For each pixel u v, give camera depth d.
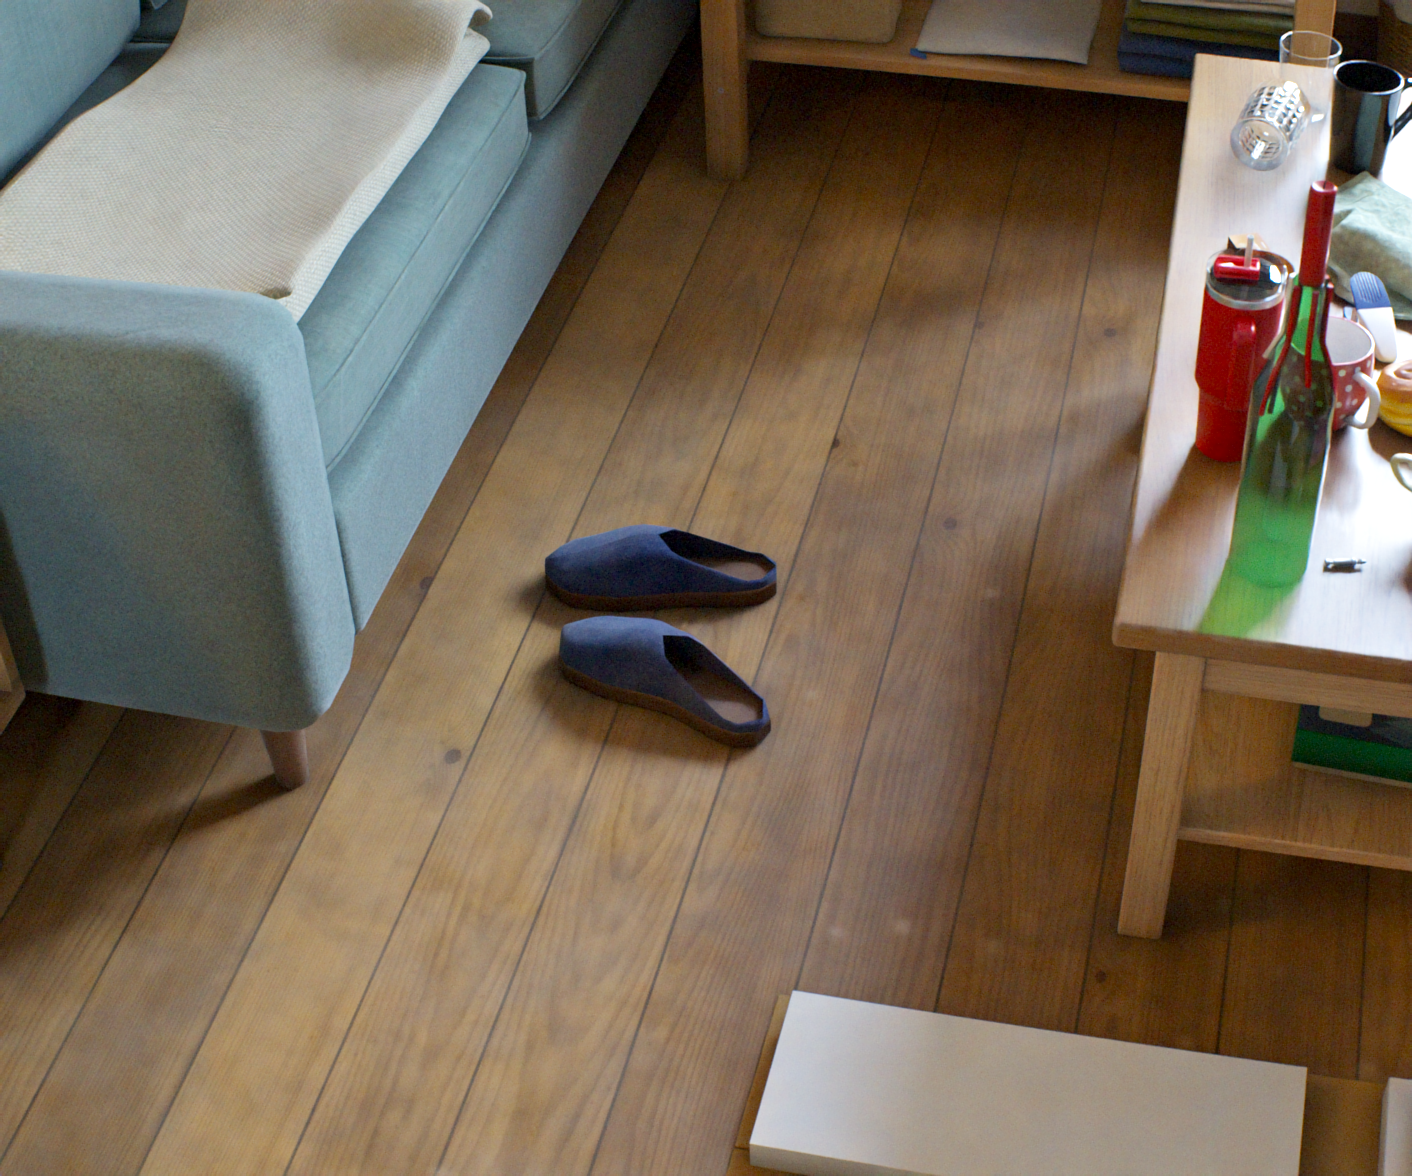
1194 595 1.938
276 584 2.179
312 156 2.518
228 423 2.046
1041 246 3.209
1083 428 2.872
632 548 2.606
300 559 2.193
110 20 2.755
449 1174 2.045
